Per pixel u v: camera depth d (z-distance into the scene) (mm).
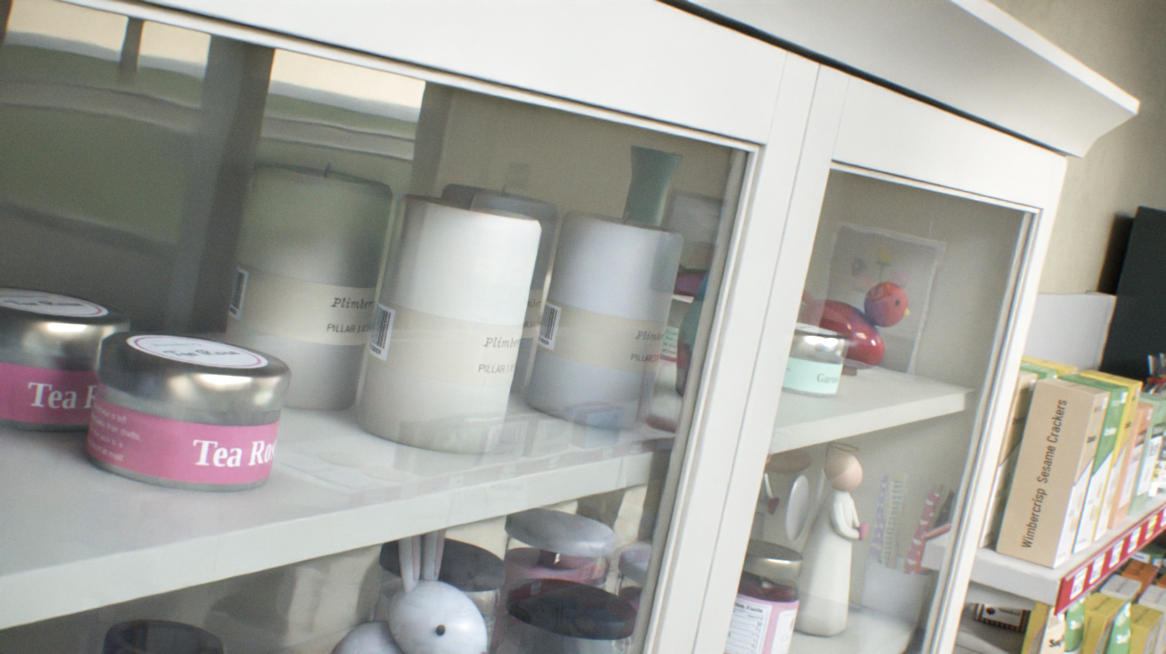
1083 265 3435
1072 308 3170
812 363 1243
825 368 1248
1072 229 3252
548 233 987
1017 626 2844
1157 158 3919
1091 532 1822
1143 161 3764
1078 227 3298
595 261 928
